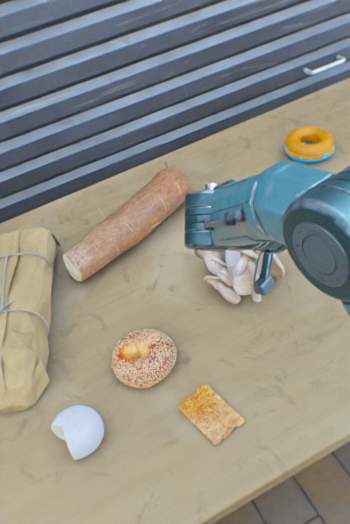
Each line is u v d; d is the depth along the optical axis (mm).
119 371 715
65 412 668
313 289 797
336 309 763
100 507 614
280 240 440
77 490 633
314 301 780
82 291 876
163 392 711
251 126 1159
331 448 629
